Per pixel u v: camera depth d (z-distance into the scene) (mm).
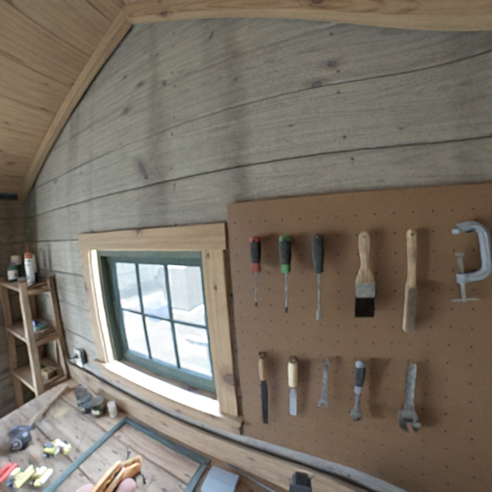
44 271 1493
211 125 793
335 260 624
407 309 514
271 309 710
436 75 495
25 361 1531
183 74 840
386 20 499
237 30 730
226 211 784
